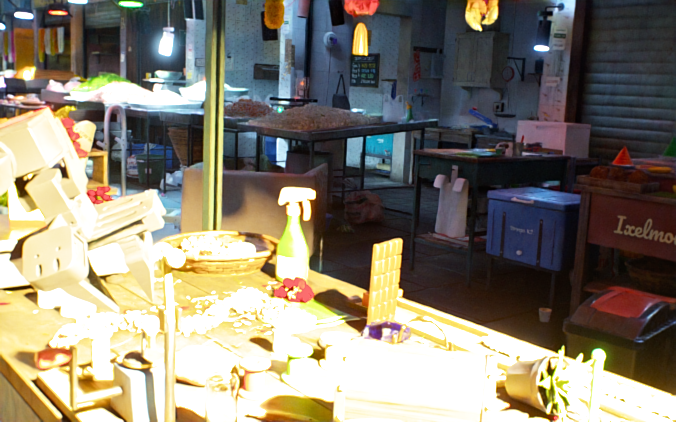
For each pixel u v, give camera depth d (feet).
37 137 1.925
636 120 17.058
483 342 4.386
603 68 17.618
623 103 17.276
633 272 12.644
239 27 33.402
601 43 17.623
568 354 8.141
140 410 3.063
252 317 4.699
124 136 16.856
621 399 3.647
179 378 3.625
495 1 4.523
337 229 20.047
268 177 12.478
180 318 2.943
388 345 2.934
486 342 4.285
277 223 12.547
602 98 17.687
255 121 20.300
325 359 3.987
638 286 12.678
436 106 31.694
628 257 15.144
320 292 5.435
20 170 1.930
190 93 28.105
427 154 15.337
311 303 5.094
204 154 6.896
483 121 29.434
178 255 2.858
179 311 2.936
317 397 3.593
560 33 17.849
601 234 12.408
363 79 35.546
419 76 30.672
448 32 31.185
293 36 26.499
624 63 17.213
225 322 4.640
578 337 8.021
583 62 17.936
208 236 6.475
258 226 12.582
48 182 2.181
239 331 4.491
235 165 21.255
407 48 30.343
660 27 16.494
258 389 3.545
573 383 3.372
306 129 18.921
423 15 30.414
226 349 4.210
